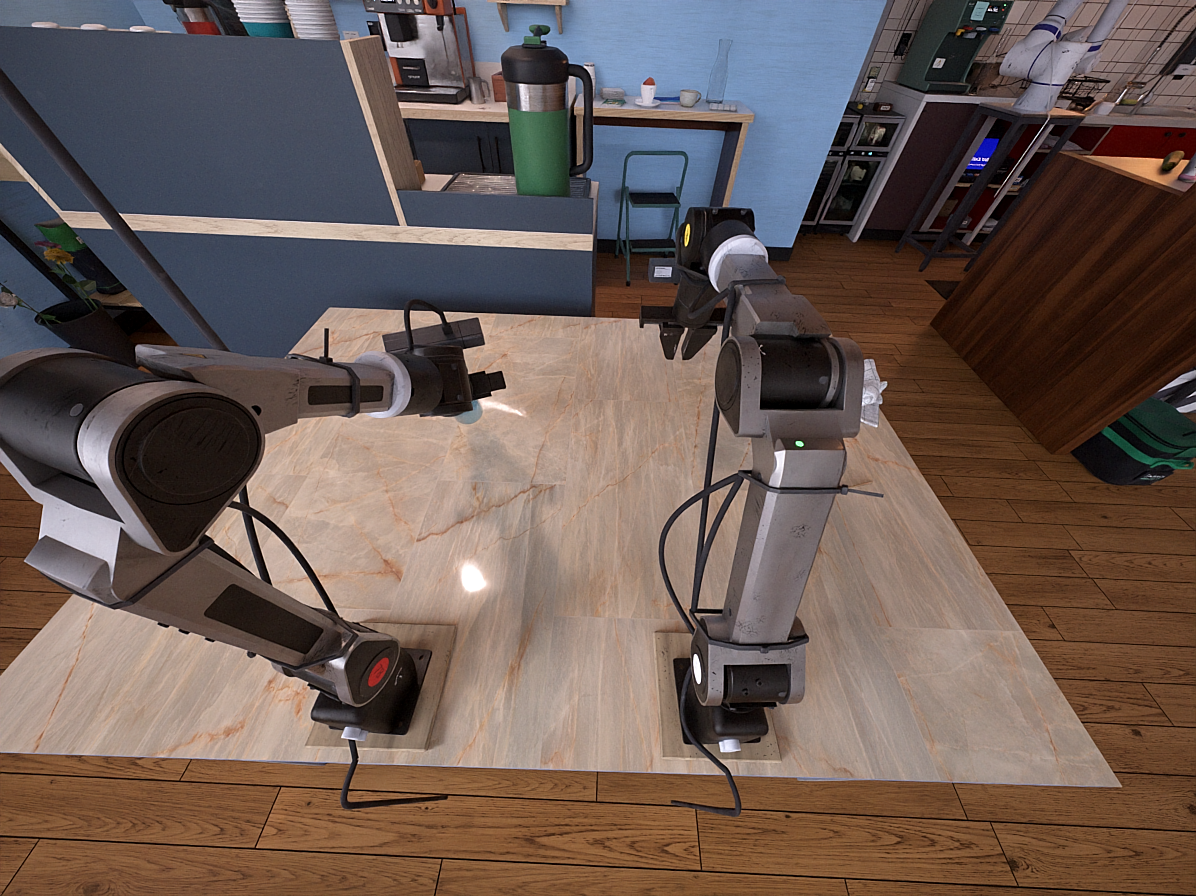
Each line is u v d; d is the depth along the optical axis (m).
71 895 0.871
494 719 0.468
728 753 0.445
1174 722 1.142
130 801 0.973
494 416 0.798
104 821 0.948
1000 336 2.066
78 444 0.166
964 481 1.700
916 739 0.467
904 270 3.029
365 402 0.309
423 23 1.963
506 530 0.632
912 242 3.070
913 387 2.107
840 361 0.288
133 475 0.169
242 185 0.958
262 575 0.355
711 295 0.517
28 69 0.811
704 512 0.374
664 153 2.422
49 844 0.921
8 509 1.486
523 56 0.818
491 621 0.540
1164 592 1.398
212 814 0.962
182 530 0.192
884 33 2.879
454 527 0.633
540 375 0.887
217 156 0.914
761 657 0.357
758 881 0.914
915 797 1.019
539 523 0.641
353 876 0.902
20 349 1.810
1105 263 1.645
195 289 1.171
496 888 0.896
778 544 0.300
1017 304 1.988
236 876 0.897
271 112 0.850
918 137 2.823
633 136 2.532
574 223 0.995
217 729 0.455
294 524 0.628
